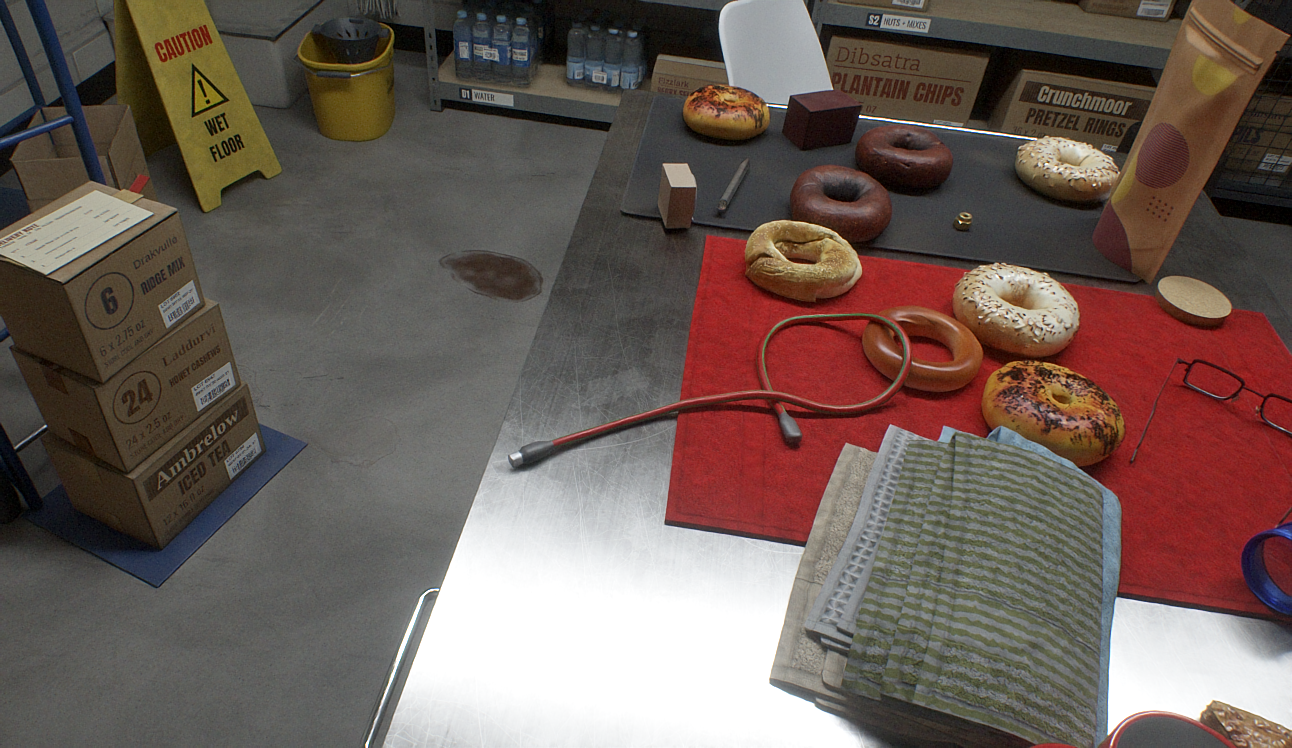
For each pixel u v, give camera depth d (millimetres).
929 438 742
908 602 565
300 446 1888
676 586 616
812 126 1103
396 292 2325
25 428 1873
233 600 1606
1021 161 1086
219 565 1659
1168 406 797
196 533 1701
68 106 1498
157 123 2631
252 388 2016
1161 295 910
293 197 2630
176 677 1487
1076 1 2915
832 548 639
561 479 681
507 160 2903
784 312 860
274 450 1874
